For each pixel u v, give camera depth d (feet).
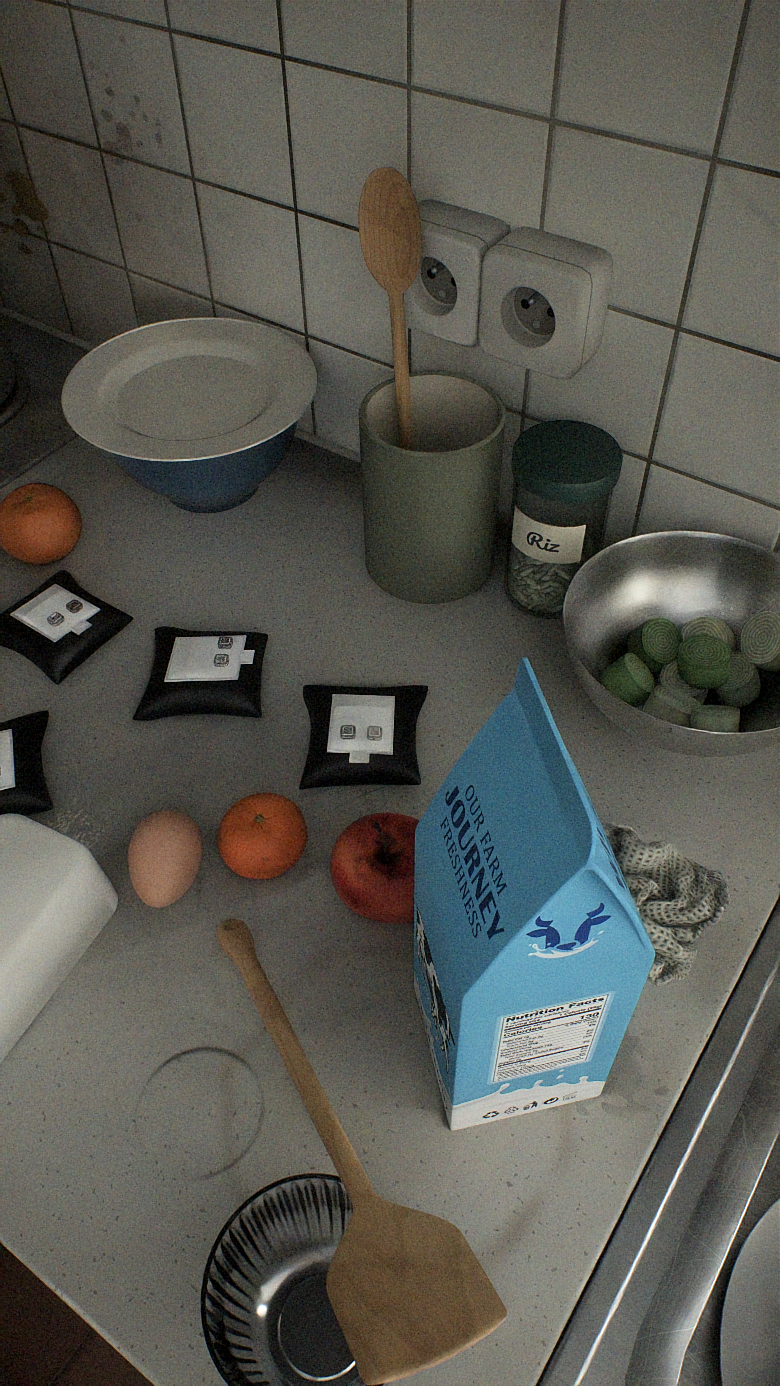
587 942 1.263
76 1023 1.830
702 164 1.844
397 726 2.147
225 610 2.504
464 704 2.295
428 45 1.998
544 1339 1.504
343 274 2.494
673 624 2.277
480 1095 1.586
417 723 2.262
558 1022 1.426
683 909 1.900
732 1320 1.937
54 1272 1.573
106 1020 1.833
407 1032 1.808
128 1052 1.794
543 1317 1.522
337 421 2.847
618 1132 1.691
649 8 1.731
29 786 2.075
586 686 2.064
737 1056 1.789
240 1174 1.660
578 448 2.220
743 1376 1.882
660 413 2.228
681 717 2.103
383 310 2.494
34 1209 1.632
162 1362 1.494
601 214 2.015
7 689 2.350
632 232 2.002
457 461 2.180
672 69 1.771
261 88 2.286
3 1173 1.668
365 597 2.524
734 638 2.268
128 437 2.441
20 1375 3.973
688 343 2.084
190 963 1.901
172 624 2.476
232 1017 1.832
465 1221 1.609
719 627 2.239
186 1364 1.492
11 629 2.361
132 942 1.931
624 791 2.134
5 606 2.527
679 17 1.714
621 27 1.775
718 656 2.150
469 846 1.305
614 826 2.012
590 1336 1.505
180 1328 1.522
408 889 1.809
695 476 2.280
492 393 2.305
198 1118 1.719
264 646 2.361
